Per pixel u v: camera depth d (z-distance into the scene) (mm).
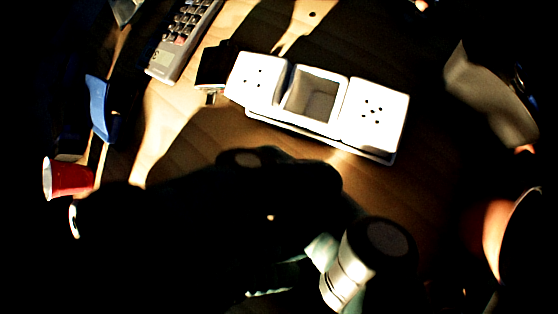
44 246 848
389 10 210
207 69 247
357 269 51
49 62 1123
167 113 303
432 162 195
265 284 83
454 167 186
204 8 276
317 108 222
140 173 317
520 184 100
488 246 106
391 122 142
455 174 185
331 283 59
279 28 254
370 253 51
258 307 246
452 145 187
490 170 169
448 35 186
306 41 242
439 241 186
